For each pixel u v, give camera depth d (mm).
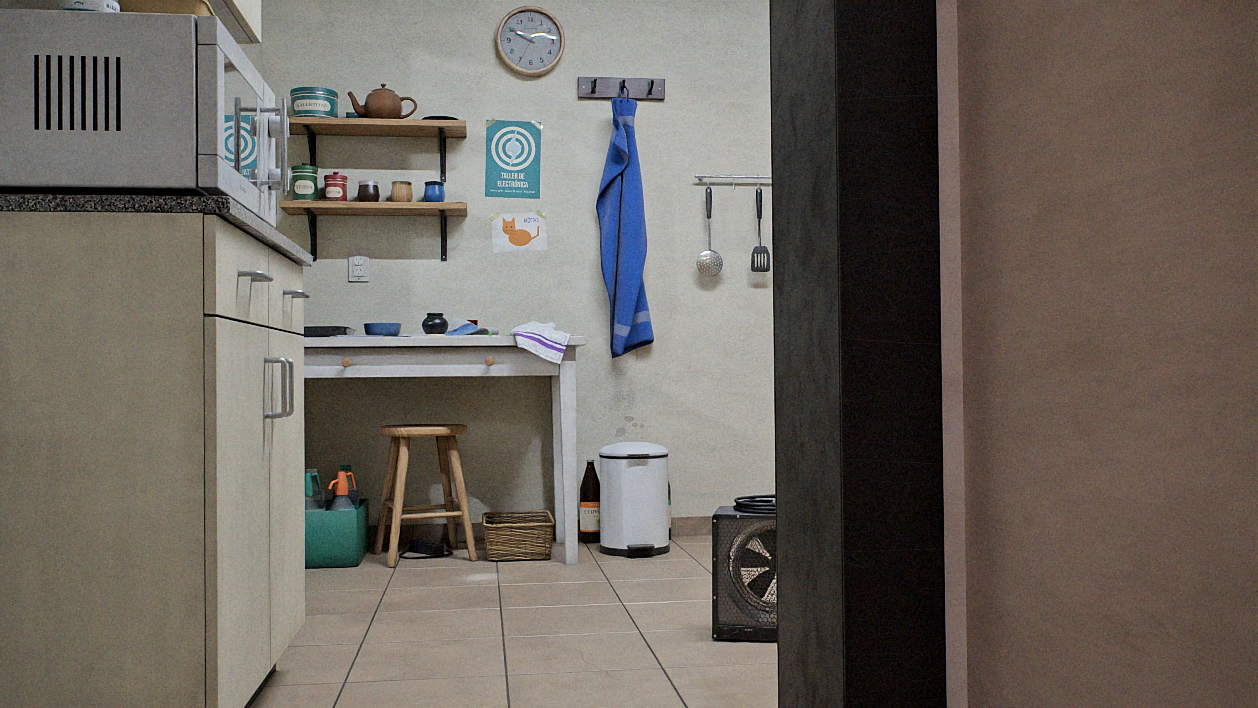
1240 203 433
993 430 643
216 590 1593
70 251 1573
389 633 2695
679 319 4268
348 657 2469
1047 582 583
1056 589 574
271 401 2014
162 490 1584
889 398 674
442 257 4146
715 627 2582
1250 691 430
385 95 3960
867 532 671
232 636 1685
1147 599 496
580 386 4213
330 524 3623
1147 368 494
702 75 4296
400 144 4138
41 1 2024
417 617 2870
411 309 4134
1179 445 472
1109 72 522
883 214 675
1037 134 590
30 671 1556
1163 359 483
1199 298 458
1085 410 545
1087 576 545
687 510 4260
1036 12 590
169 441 1586
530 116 4205
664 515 3849
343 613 2928
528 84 4206
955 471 682
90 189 1604
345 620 2844
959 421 683
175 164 1601
